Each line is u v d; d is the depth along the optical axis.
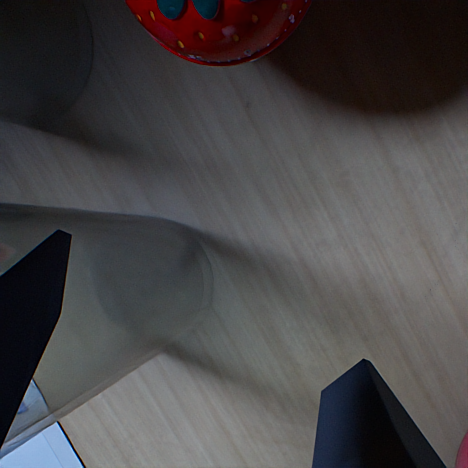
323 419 0.090
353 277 0.231
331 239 0.228
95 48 0.222
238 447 0.263
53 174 0.240
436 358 0.234
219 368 0.253
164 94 0.222
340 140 0.216
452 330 0.230
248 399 0.255
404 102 0.208
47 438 0.279
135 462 0.275
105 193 0.238
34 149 0.238
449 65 0.202
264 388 0.252
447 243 0.220
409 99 0.208
